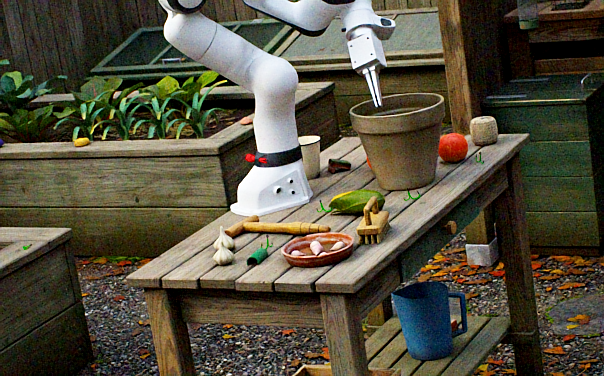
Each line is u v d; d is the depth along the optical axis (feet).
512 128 17.776
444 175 12.490
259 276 10.612
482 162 12.699
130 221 20.565
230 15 30.000
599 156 17.709
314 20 12.270
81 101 22.715
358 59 12.060
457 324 14.117
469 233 18.114
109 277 20.048
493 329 13.834
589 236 17.752
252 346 16.743
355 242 11.047
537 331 13.929
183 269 11.048
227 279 10.676
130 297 19.092
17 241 16.427
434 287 13.547
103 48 30.772
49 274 16.322
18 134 22.711
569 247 17.975
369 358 13.608
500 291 17.241
